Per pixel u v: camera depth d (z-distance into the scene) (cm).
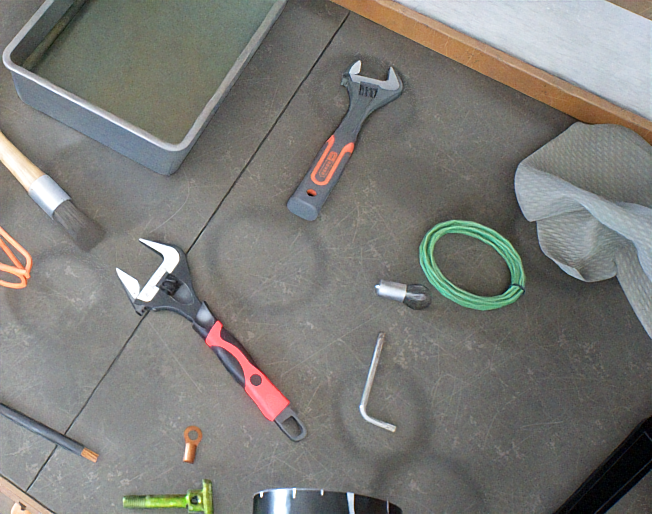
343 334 77.2
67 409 73.6
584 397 74.7
